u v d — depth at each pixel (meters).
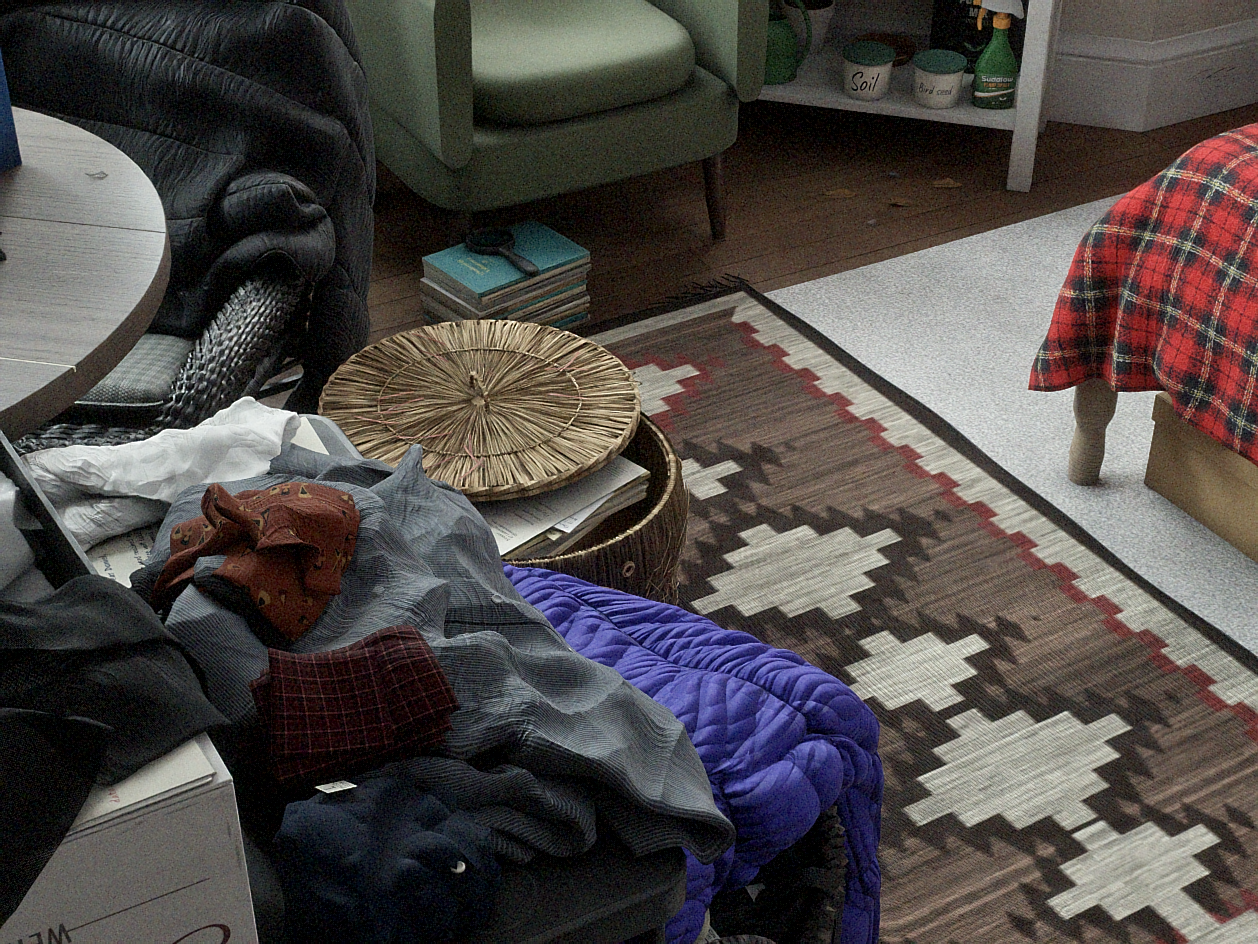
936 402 3.274
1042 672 2.702
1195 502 2.995
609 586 2.497
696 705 1.789
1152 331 2.822
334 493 1.648
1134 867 2.401
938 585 2.861
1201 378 2.740
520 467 2.568
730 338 3.431
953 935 2.309
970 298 3.564
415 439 2.624
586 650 1.896
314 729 1.449
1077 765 2.550
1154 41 4.086
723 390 3.290
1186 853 2.421
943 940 2.302
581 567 2.454
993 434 3.197
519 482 2.542
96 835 1.184
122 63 2.766
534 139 3.380
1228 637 2.765
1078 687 2.677
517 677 1.542
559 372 2.768
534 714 1.505
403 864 1.378
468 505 1.850
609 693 1.560
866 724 1.890
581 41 3.462
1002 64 3.865
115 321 1.974
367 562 1.620
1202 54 4.152
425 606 1.576
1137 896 2.362
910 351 3.409
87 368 1.925
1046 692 2.668
